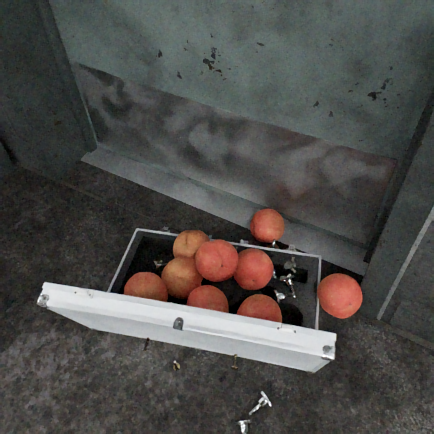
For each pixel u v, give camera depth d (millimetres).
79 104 1152
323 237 1017
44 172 1200
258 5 724
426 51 642
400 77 684
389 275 762
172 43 870
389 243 710
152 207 1109
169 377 808
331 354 559
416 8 613
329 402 771
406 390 783
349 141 808
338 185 892
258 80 821
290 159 911
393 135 755
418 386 788
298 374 804
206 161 1059
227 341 624
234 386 793
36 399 793
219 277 784
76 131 1196
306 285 868
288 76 782
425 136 555
